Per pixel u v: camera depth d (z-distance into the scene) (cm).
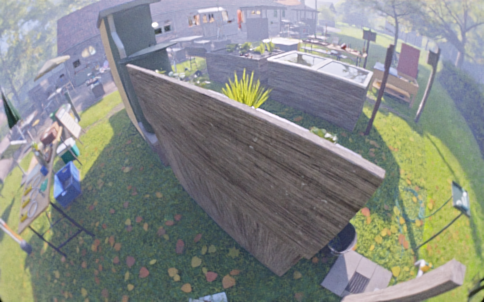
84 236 123.9
